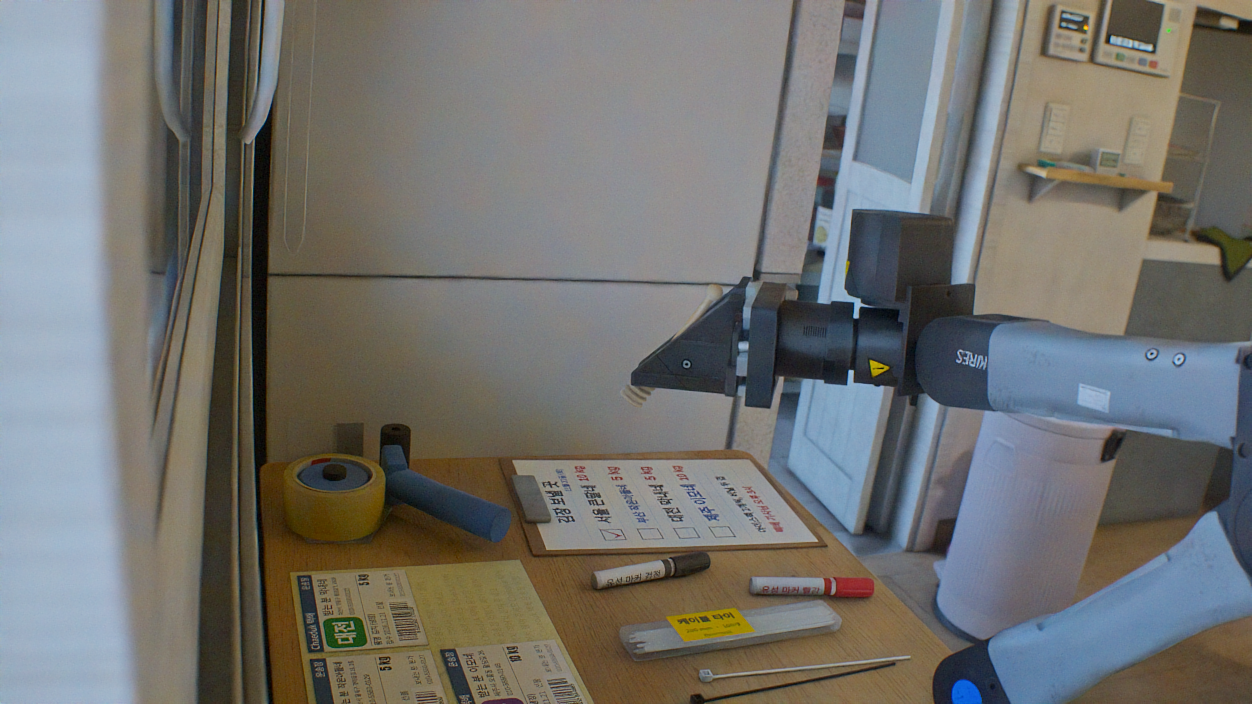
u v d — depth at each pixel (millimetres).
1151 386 550
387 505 1096
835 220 2898
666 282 1353
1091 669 594
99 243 164
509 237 1259
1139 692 2194
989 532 2280
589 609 961
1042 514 2203
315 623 879
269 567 955
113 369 174
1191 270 2788
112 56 159
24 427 169
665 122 1271
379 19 1122
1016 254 2531
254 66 1011
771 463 3200
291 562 969
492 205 1239
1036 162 2457
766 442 1482
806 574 1067
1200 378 522
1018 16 2299
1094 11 2364
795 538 1133
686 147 1291
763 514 1180
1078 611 605
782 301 767
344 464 1067
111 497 179
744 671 894
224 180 976
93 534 180
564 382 1349
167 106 394
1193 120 3237
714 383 781
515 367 1320
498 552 1039
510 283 1280
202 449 531
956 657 682
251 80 1015
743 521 1159
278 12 914
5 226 157
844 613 1002
